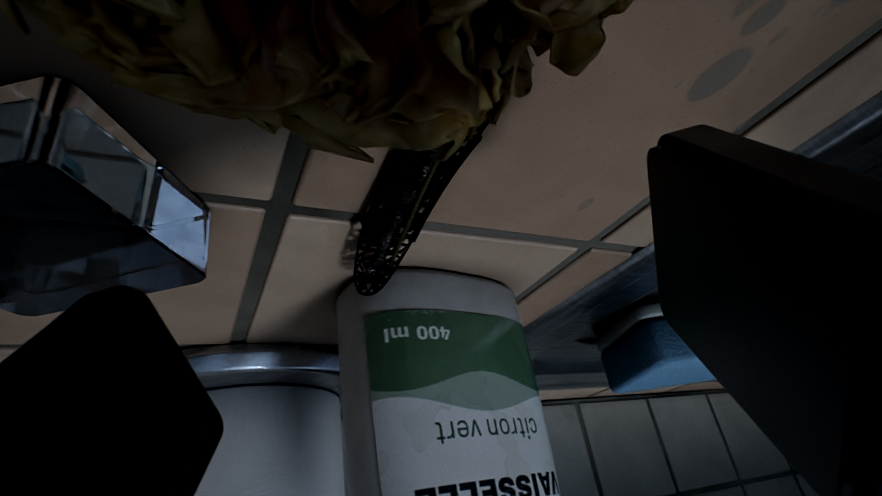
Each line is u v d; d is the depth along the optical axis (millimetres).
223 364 212
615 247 192
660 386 299
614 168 141
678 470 502
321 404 252
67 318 65
